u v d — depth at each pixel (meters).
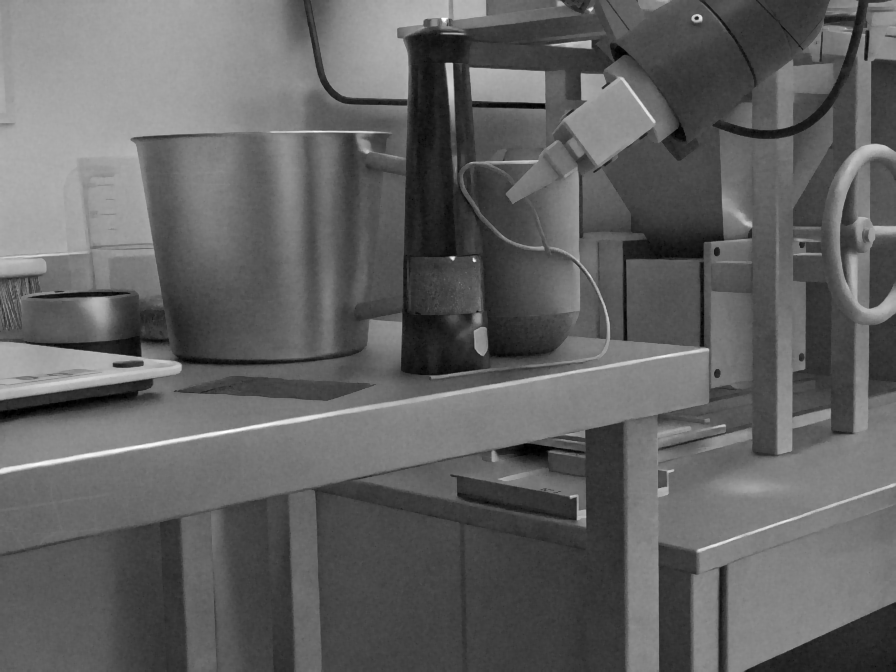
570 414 0.895
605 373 0.917
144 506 0.680
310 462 0.750
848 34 1.459
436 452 0.814
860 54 1.478
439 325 0.884
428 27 0.880
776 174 1.384
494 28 1.349
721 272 1.440
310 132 0.930
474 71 1.747
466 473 1.366
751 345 1.509
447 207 0.880
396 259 1.676
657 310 1.502
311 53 1.568
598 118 0.803
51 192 1.359
